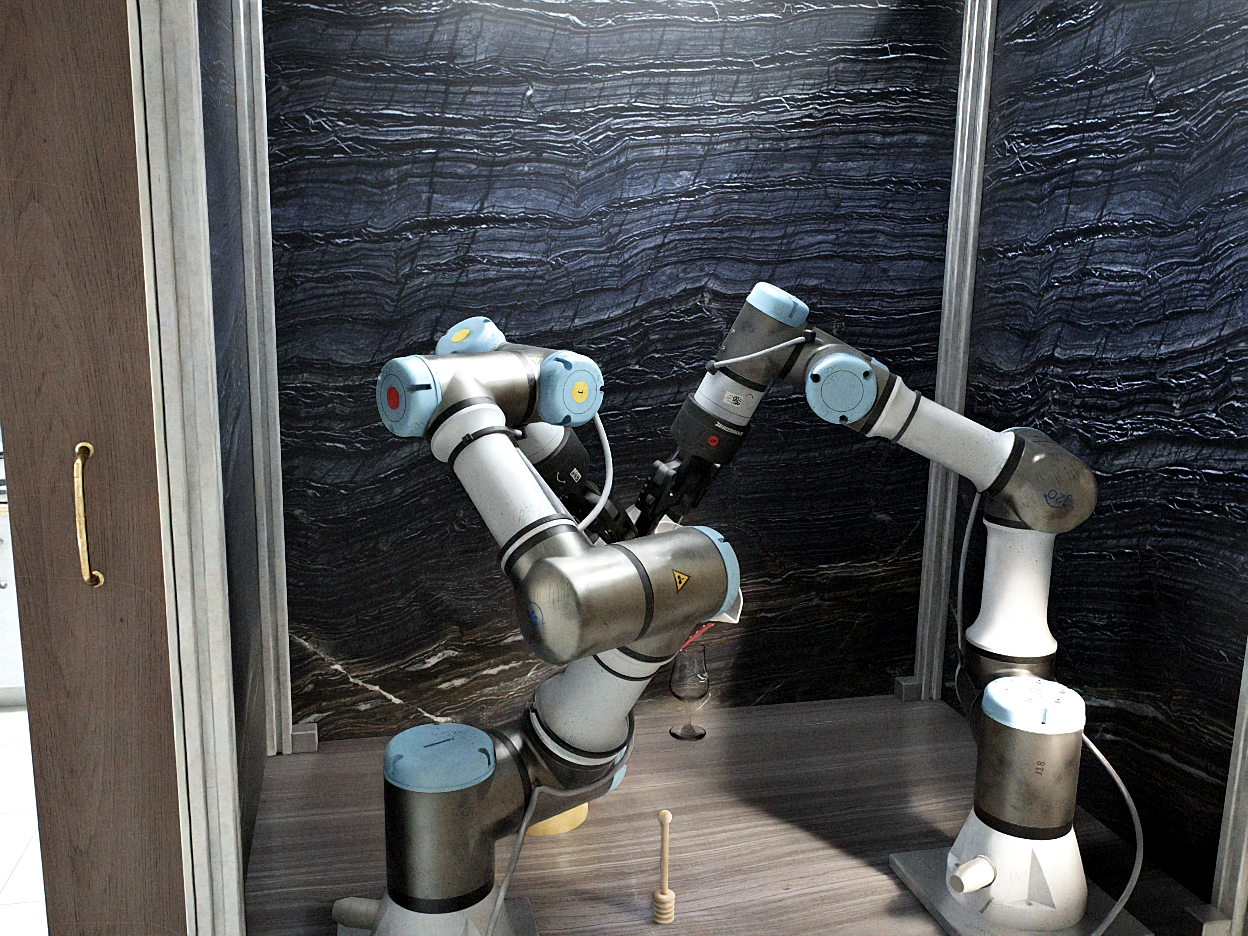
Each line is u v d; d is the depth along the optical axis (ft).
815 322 4.684
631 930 3.312
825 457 4.819
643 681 2.869
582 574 2.461
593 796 3.183
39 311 4.135
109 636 4.426
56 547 4.315
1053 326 4.195
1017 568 3.563
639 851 3.750
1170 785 3.651
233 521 3.474
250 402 4.114
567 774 3.017
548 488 2.780
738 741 4.611
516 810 2.948
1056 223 4.160
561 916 3.375
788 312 3.558
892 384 3.250
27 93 3.985
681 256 4.490
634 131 4.346
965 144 4.586
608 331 4.480
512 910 3.318
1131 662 3.820
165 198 2.205
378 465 4.367
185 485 2.325
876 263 4.697
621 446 4.589
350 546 4.404
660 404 4.593
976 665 3.664
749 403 3.676
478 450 2.682
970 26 4.550
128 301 4.196
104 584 4.382
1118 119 3.809
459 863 2.845
